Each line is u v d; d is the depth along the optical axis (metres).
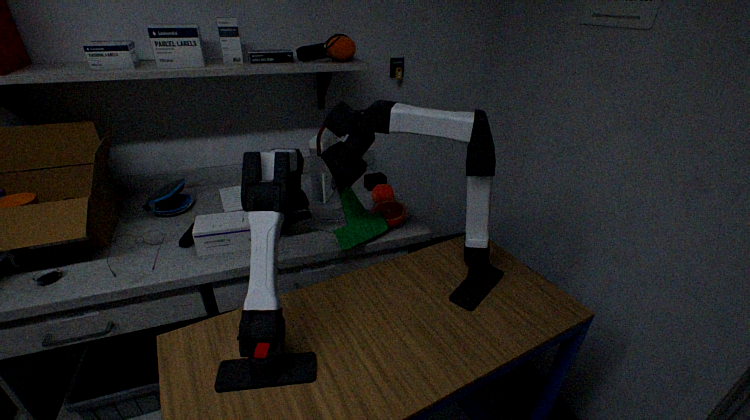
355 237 1.108
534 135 1.490
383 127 0.831
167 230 1.187
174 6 1.185
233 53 1.171
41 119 1.215
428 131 0.820
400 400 0.730
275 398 0.729
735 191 0.896
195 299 1.056
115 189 1.267
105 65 1.060
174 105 1.322
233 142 1.452
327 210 1.316
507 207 1.720
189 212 1.286
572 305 0.967
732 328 0.945
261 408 0.711
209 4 1.212
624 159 1.148
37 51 1.129
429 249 1.169
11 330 0.924
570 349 0.997
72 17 1.118
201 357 0.807
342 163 0.940
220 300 1.085
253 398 0.728
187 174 1.425
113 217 1.191
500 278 1.052
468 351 0.835
